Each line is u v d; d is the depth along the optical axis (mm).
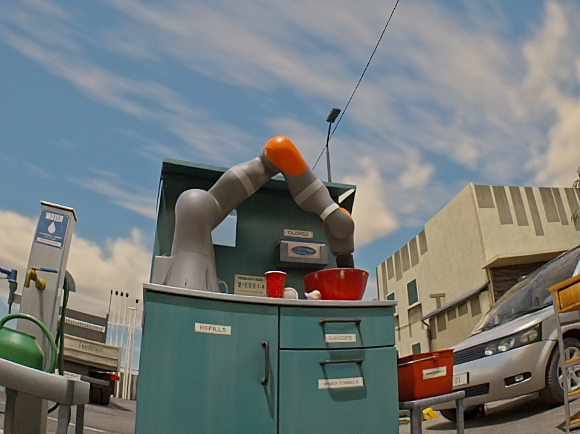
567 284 1887
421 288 16024
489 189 14154
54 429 2337
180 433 1010
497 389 2662
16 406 1153
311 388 1209
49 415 3087
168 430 1007
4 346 1094
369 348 1365
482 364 2937
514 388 2549
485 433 2250
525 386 2496
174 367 1159
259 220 2100
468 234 13449
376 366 1301
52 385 967
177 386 1118
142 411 1029
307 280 1644
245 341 1277
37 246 1647
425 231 16419
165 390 1098
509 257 11338
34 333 1396
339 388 1224
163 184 2087
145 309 1263
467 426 2926
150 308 1270
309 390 1202
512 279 11861
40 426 1136
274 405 1144
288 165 1744
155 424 1010
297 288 1914
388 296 18647
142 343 1183
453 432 2761
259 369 1221
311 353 1296
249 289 1855
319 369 1261
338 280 1573
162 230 1934
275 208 2165
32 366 1105
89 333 9674
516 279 11876
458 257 13697
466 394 2951
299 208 2199
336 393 1210
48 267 1606
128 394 13042
